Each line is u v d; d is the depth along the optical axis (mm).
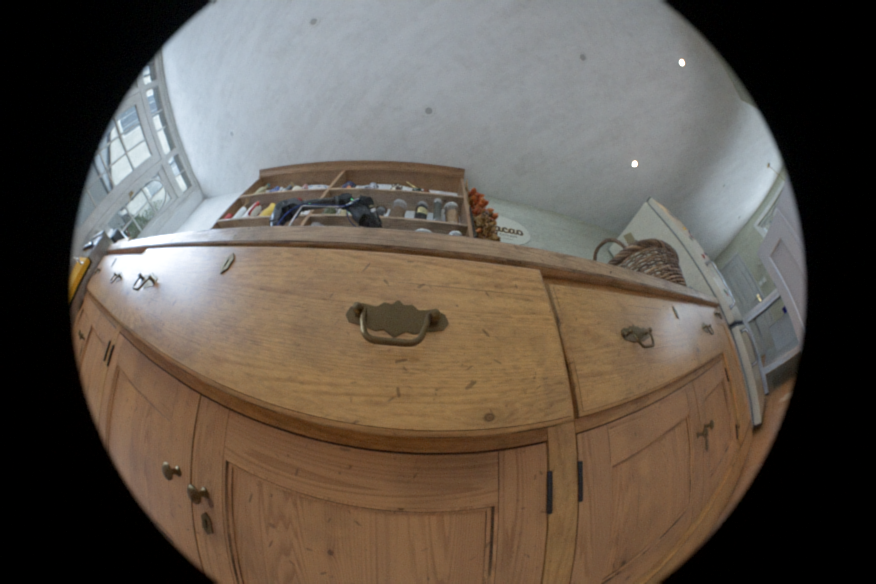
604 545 90
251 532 75
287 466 149
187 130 698
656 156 1051
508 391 194
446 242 345
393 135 1302
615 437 203
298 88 863
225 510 76
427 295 249
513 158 1428
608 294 345
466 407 181
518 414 180
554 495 160
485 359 212
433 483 171
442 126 1250
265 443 157
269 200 1267
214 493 83
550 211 1807
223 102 696
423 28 634
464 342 221
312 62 723
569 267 359
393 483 165
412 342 190
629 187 1416
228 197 1433
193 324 166
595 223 1862
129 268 180
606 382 237
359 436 191
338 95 985
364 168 1479
